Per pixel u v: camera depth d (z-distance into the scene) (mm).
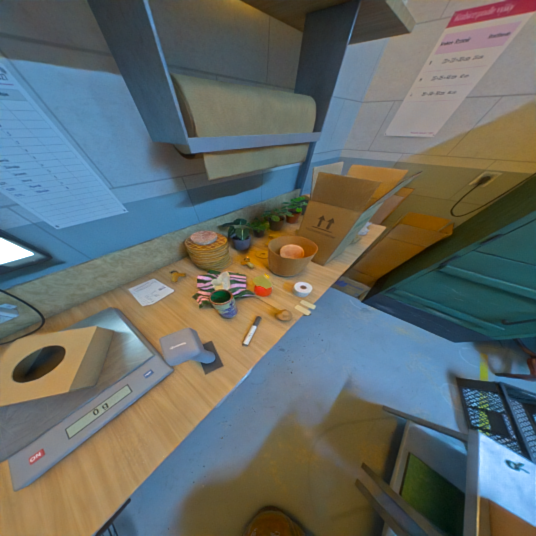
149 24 204
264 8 390
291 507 727
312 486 770
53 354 390
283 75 549
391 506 730
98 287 553
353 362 1171
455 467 698
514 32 613
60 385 299
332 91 480
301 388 1055
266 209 927
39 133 311
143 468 287
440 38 696
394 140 993
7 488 270
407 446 742
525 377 987
